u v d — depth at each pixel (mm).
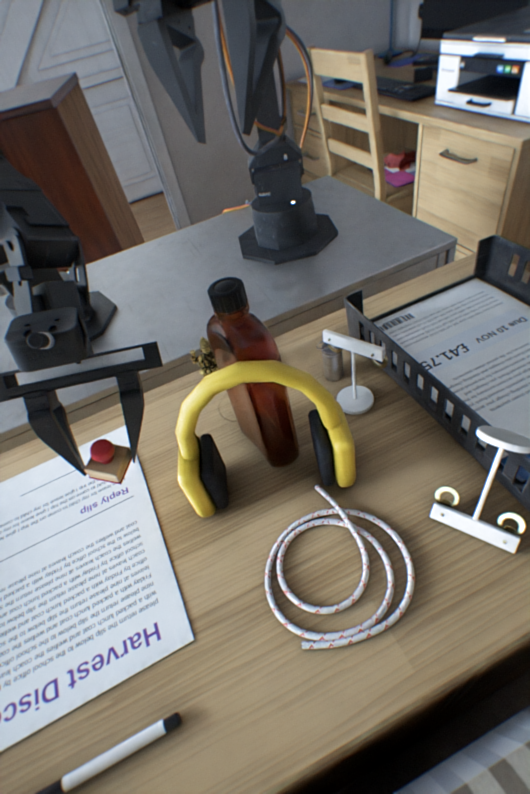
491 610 342
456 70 1327
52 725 343
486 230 1373
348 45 2171
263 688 334
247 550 415
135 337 741
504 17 1312
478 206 1363
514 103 1198
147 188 3488
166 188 2249
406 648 335
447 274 667
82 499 492
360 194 975
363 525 411
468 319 576
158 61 307
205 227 1006
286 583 386
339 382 548
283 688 332
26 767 327
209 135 2174
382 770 880
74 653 377
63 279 763
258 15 293
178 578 408
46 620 402
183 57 331
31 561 448
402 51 2104
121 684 354
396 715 309
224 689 338
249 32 271
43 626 398
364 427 491
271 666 343
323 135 1817
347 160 2090
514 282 601
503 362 512
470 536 385
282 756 304
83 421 586
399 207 1747
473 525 380
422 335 571
